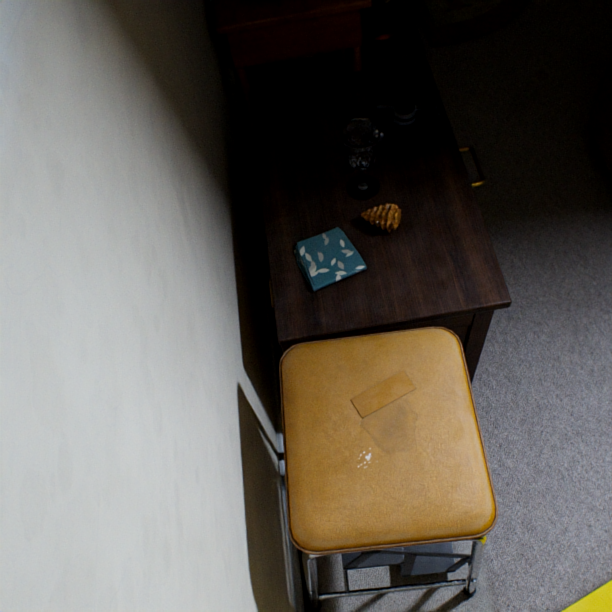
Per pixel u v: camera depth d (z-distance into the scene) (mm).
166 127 821
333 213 1203
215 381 868
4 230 342
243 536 885
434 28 2309
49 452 353
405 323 1081
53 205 415
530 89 2110
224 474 825
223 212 1233
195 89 1131
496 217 1862
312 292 1120
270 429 1413
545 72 2143
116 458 453
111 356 477
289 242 1181
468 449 858
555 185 1896
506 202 1885
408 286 1103
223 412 889
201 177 1037
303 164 1275
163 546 526
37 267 376
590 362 1603
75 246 442
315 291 1120
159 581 501
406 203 1195
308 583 1074
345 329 1076
